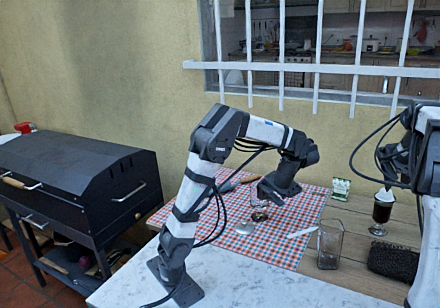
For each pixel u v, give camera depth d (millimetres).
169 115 1475
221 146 655
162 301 690
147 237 2010
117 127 1707
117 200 1215
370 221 995
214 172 690
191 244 724
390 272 774
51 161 1280
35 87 1975
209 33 1232
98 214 1175
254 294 720
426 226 500
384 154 821
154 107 1503
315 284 734
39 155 1346
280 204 872
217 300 710
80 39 1574
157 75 1412
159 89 1440
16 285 1848
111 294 741
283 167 838
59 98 1883
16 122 2311
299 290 721
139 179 1353
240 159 1369
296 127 1174
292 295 709
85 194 1106
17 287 1832
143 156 1352
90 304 721
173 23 1256
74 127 1926
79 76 1698
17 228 1633
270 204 1122
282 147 770
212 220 1055
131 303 714
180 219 683
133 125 1633
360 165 1106
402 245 886
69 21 1561
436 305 465
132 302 717
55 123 2023
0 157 1421
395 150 787
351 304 673
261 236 963
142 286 761
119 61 1496
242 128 681
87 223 1146
